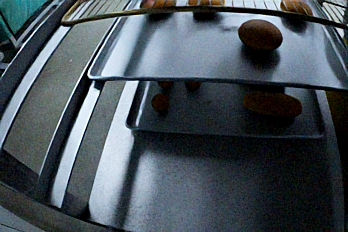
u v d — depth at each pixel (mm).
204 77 318
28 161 684
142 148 438
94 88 367
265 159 389
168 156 421
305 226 300
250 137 420
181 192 378
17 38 922
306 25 407
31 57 232
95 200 384
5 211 404
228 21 431
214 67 356
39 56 232
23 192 220
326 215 300
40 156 691
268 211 333
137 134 458
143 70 373
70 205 325
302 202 328
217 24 428
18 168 217
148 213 362
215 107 470
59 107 813
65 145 308
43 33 246
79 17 256
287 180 358
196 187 379
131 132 463
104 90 826
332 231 278
